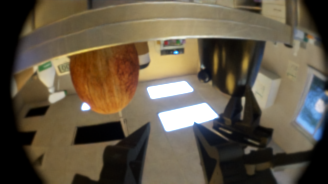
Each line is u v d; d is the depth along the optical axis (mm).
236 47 211
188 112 3073
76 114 2934
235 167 83
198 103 3342
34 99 3268
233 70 234
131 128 2630
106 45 122
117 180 77
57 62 221
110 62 156
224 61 233
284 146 1782
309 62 1235
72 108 3144
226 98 3488
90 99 167
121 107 203
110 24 115
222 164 88
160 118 2919
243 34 163
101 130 2551
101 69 151
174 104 3334
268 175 69
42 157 1618
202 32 146
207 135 126
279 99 1934
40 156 1700
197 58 4642
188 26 138
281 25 182
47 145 1914
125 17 118
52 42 99
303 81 1401
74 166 1683
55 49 103
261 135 224
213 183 94
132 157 100
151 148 2208
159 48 3537
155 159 2009
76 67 148
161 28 131
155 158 2026
